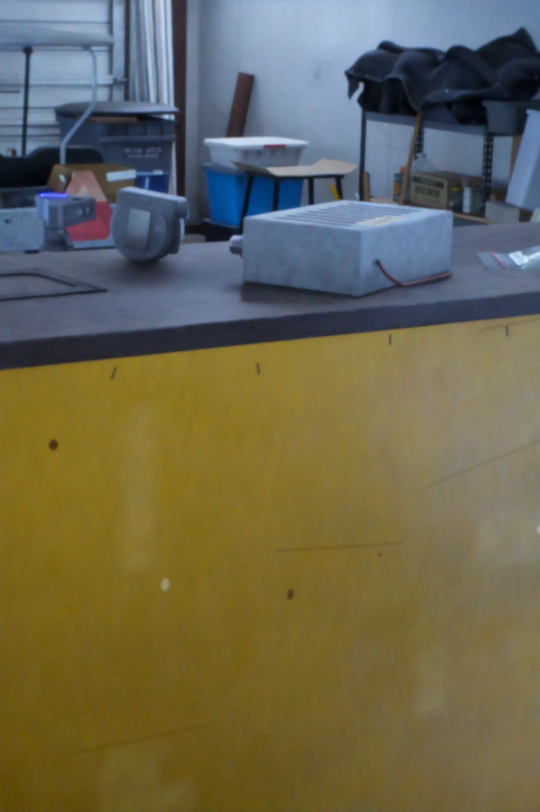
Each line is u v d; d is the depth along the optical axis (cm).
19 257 170.0
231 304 148.7
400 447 155.2
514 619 168.5
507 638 168.6
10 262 166.8
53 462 135.2
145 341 137.2
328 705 157.2
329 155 1174.2
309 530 151.4
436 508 159.4
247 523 147.3
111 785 145.4
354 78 990.1
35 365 132.1
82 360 134.4
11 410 132.0
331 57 1159.2
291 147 1121.4
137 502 140.5
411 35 1082.8
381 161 1124.7
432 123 962.9
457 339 156.2
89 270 163.7
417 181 1003.1
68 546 137.7
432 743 165.9
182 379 140.3
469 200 953.2
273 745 154.6
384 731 162.0
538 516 167.2
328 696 157.0
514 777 173.6
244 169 1107.9
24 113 1040.4
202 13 1298.2
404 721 163.2
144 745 146.4
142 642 143.9
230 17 1264.5
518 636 169.4
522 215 917.0
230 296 152.5
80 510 137.6
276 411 146.4
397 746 163.4
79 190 862.0
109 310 144.1
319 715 156.9
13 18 1191.4
